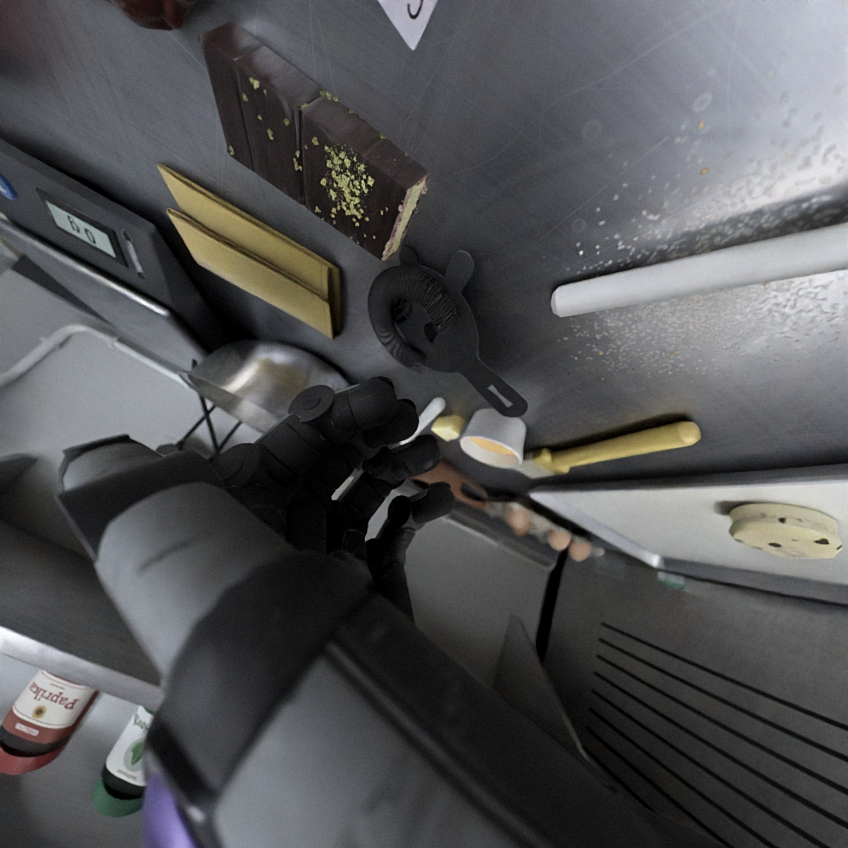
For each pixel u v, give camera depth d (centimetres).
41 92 17.2
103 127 17.8
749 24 6.4
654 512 32.5
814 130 7.3
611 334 15.7
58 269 29.7
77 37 13.3
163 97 14.4
